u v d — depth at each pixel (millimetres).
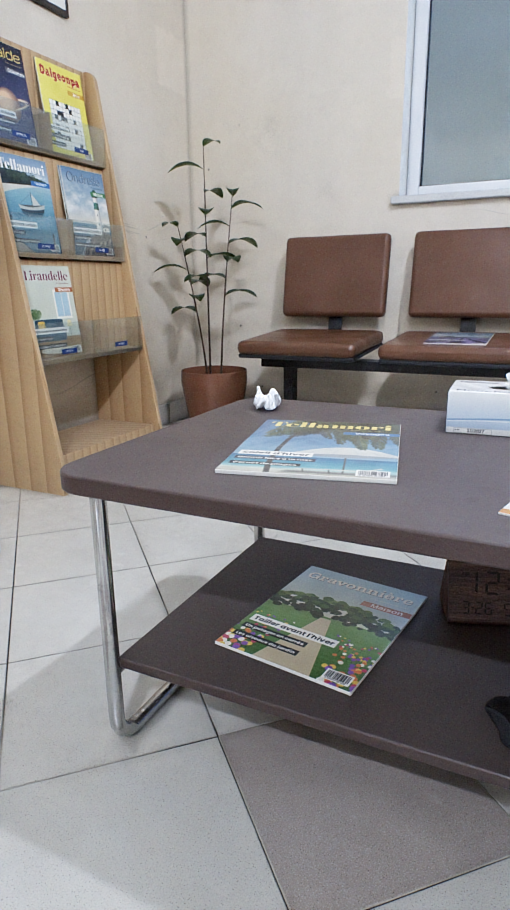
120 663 835
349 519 576
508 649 840
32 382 1866
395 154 2477
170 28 2638
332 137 2568
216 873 682
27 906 649
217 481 691
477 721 703
